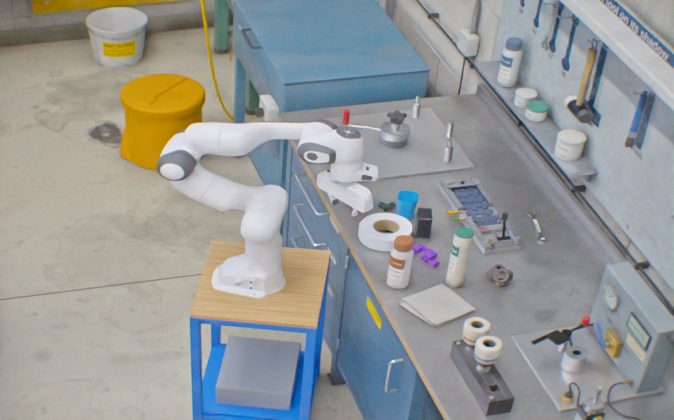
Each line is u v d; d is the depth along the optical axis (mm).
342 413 4582
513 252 4056
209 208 5562
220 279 4094
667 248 3690
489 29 4690
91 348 4793
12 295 5017
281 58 4902
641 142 3730
